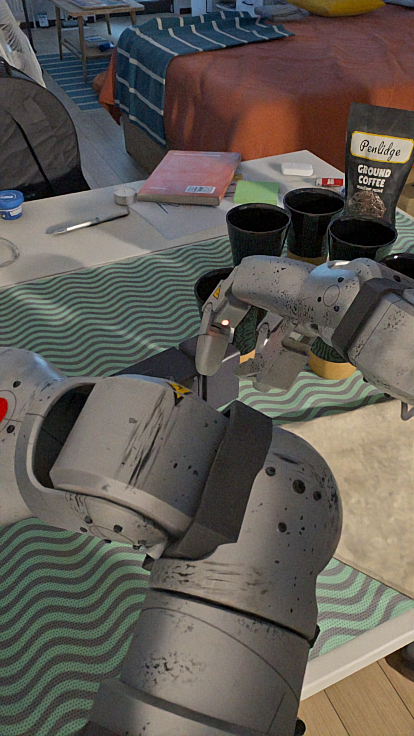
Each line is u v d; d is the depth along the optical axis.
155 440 0.176
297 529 0.181
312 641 0.201
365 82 1.986
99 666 0.402
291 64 2.184
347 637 0.416
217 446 0.188
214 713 0.153
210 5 4.956
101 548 0.473
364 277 0.323
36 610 0.433
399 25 2.692
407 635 0.421
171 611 0.171
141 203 0.970
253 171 1.072
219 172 1.020
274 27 2.579
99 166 2.981
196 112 2.105
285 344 0.404
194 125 2.128
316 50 2.352
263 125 1.829
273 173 1.064
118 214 0.925
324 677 0.398
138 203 0.970
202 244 0.860
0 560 0.465
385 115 0.780
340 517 0.199
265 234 0.682
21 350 0.256
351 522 0.487
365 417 0.567
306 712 1.033
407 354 0.280
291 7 2.802
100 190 1.012
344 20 2.836
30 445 0.195
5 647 0.413
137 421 0.178
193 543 0.175
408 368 0.282
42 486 0.192
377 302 0.296
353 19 2.852
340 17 2.898
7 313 0.728
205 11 5.073
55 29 5.656
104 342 0.681
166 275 0.794
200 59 2.239
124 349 0.671
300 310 0.362
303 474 0.191
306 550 0.180
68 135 1.236
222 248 0.851
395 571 0.453
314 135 1.920
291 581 0.174
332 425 0.559
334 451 0.539
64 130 1.222
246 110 1.822
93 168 2.961
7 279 0.791
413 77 2.035
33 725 0.375
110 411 0.183
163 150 2.574
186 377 0.532
